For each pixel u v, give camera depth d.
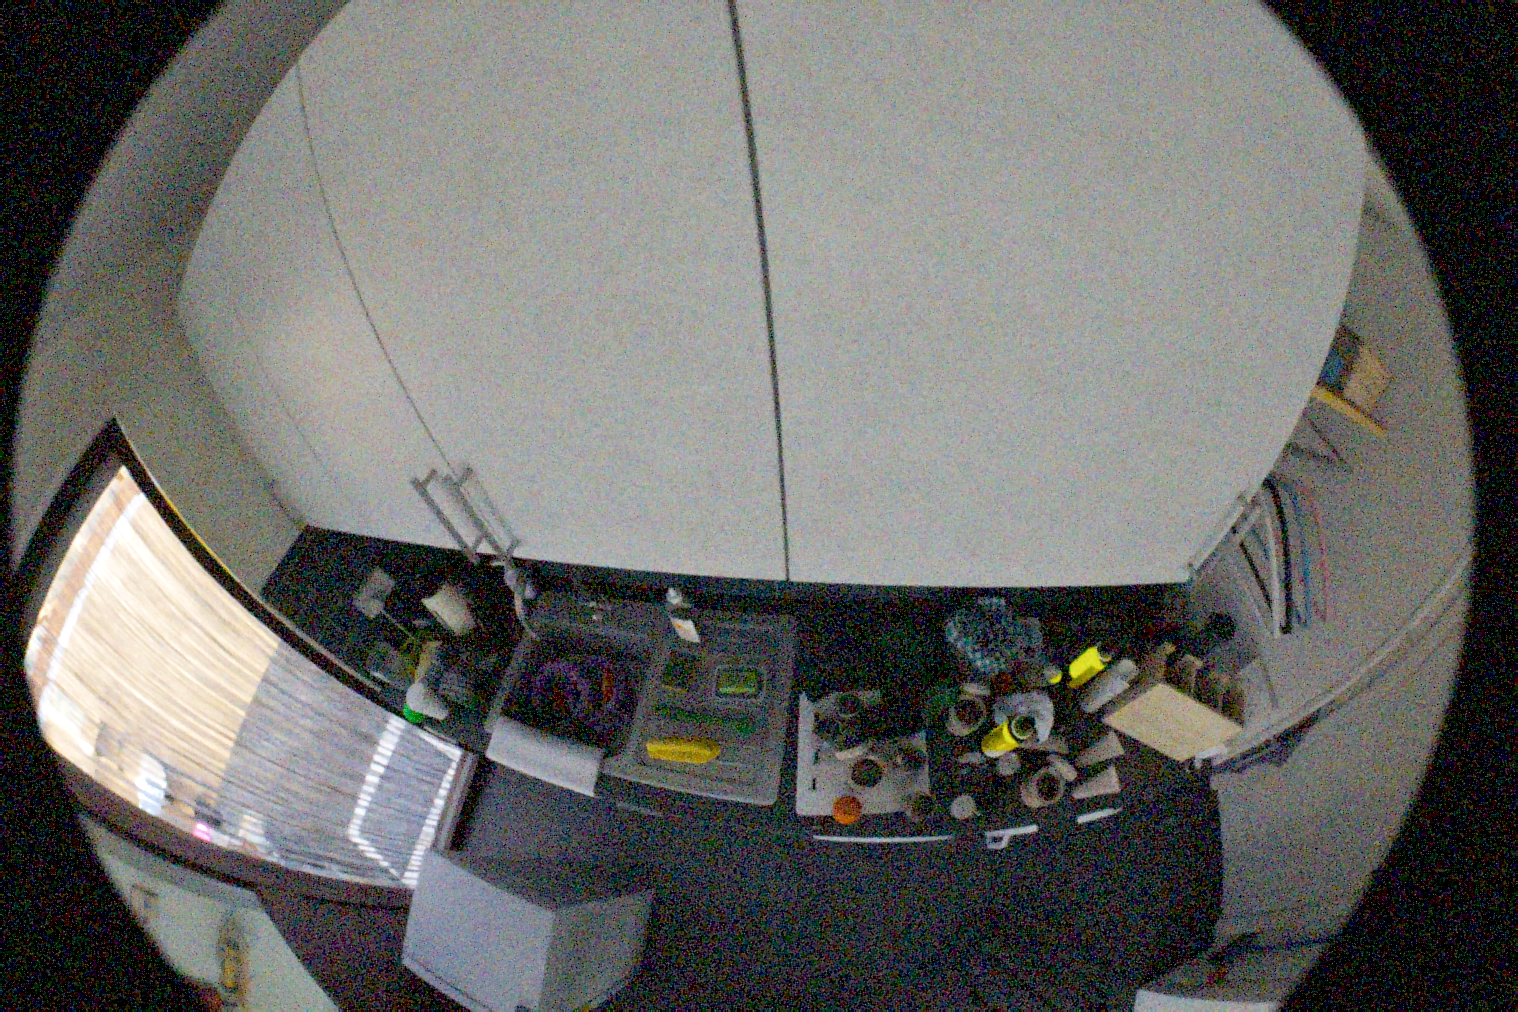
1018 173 0.157
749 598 1.144
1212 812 0.767
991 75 0.115
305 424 0.430
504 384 0.340
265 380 0.364
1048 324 0.223
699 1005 0.815
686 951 1.011
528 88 0.149
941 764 0.751
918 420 0.307
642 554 0.503
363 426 0.412
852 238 0.217
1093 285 0.191
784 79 0.147
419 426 0.397
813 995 0.823
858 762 0.777
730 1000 0.832
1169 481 0.280
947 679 0.811
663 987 0.878
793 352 0.285
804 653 1.006
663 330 0.286
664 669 1.018
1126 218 0.147
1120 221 0.151
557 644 1.222
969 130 0.147
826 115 0.161
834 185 0.194
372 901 0.639
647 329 0.287
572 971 0.582
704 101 0.162
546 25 0.113
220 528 0.468
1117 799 0.554
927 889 1.092
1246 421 0.199
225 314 0.259
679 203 0.215
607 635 1.134
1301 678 0.270
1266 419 0.185
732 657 1.025
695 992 0.864
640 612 1.144
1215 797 0.812
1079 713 0.741
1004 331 0.238
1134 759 0.604
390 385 0.354
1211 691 0.483
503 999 0.399
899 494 0.367
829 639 1.024
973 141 0.152
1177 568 0.362
